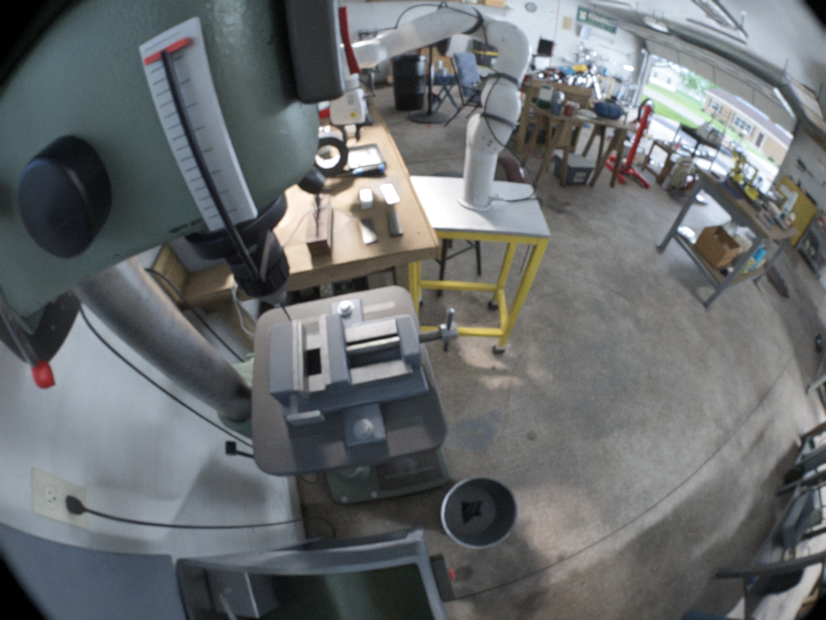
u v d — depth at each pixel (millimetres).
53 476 130
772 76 1346
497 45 533
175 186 95
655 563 794
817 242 2126
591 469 1154
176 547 331
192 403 601
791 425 1008
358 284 1492
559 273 1900
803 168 1921
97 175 65
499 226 904
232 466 693
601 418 1305
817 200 1850
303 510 1055
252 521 669
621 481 1098
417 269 1460
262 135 104
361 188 869
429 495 1125
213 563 296
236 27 62
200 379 294
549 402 1374
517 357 1529
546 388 1419
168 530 337
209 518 488
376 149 1042
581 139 3614
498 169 2765
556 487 1120
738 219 1359
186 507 428
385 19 4154
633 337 1592
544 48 3772
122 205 87
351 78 635
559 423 1306
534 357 1527
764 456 958
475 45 4779
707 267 1702
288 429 351
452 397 1401
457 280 1847
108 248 98
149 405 435
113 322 176
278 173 123
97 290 149
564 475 1151
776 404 1158
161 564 240
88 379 278
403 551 398
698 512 898
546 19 4407
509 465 1198
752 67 1765
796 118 1487
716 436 1142
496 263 1942
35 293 80
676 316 1689
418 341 371
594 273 1912
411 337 371
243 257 129
